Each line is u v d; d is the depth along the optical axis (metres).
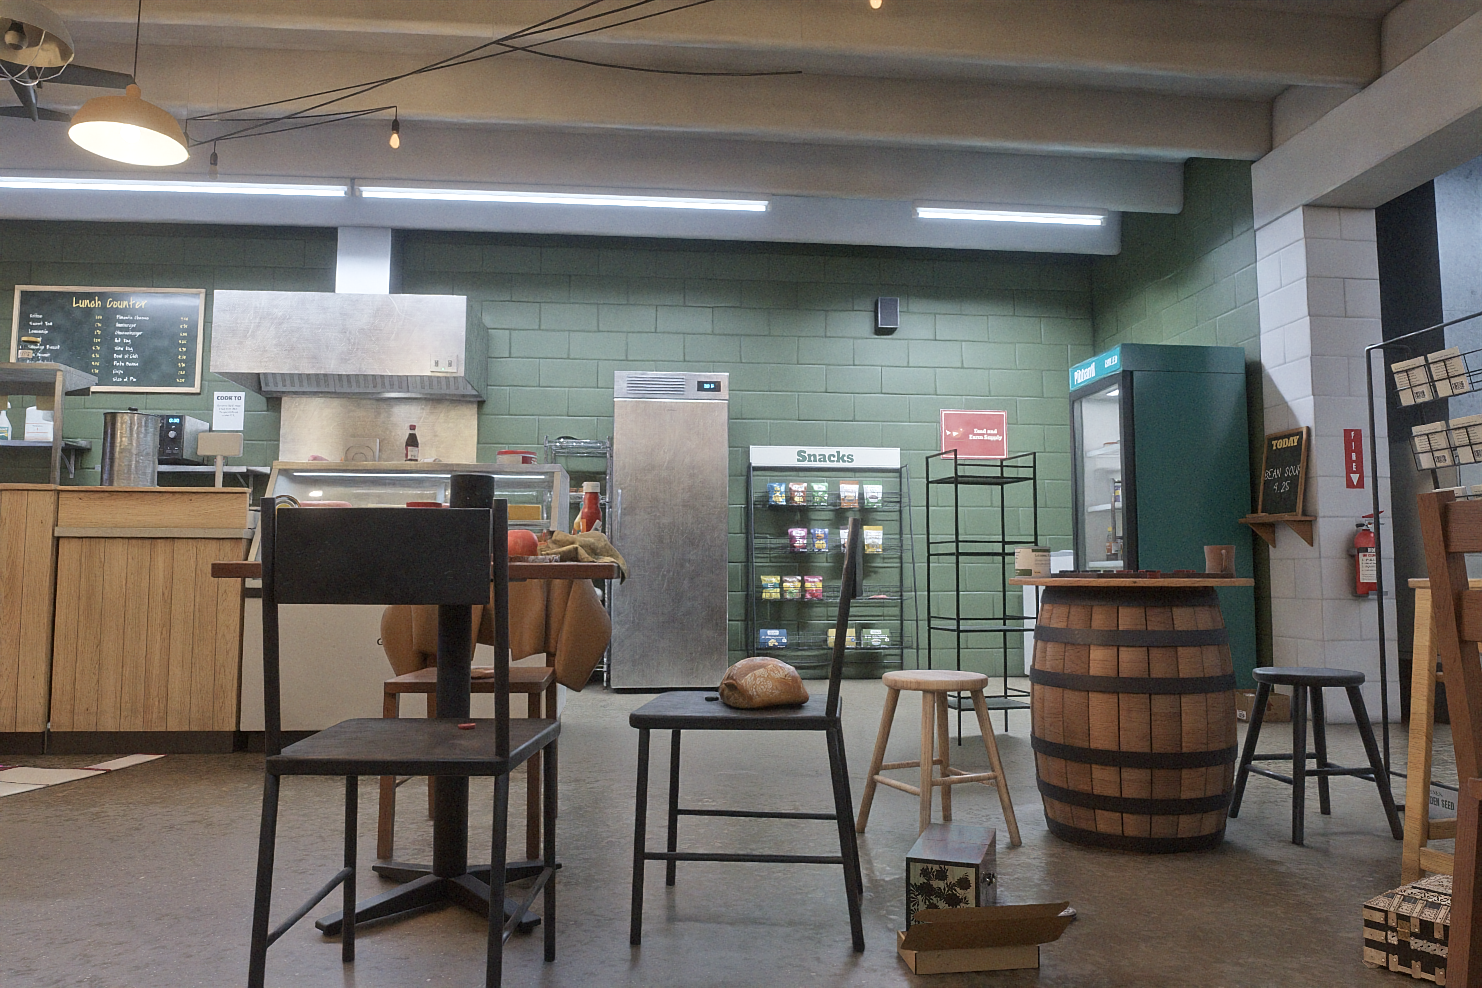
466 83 4.910
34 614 3.931
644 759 1.977
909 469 7.169
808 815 2.292
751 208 5.939
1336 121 4.751
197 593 4.020
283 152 5.612
